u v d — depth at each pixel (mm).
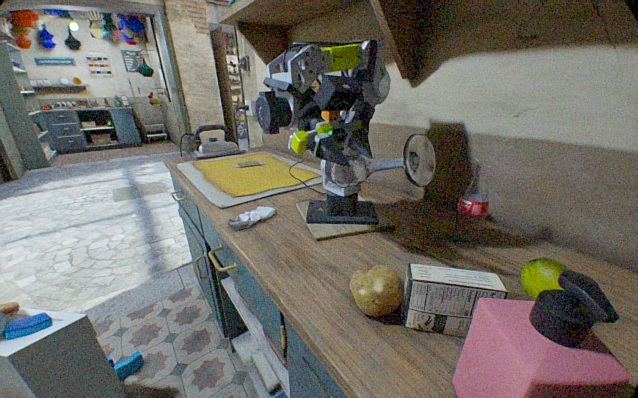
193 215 1010
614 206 465
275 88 473
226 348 1230
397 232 591
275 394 961
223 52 5224
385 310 351
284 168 1058
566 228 530
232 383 1084
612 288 419
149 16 4384
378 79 544
